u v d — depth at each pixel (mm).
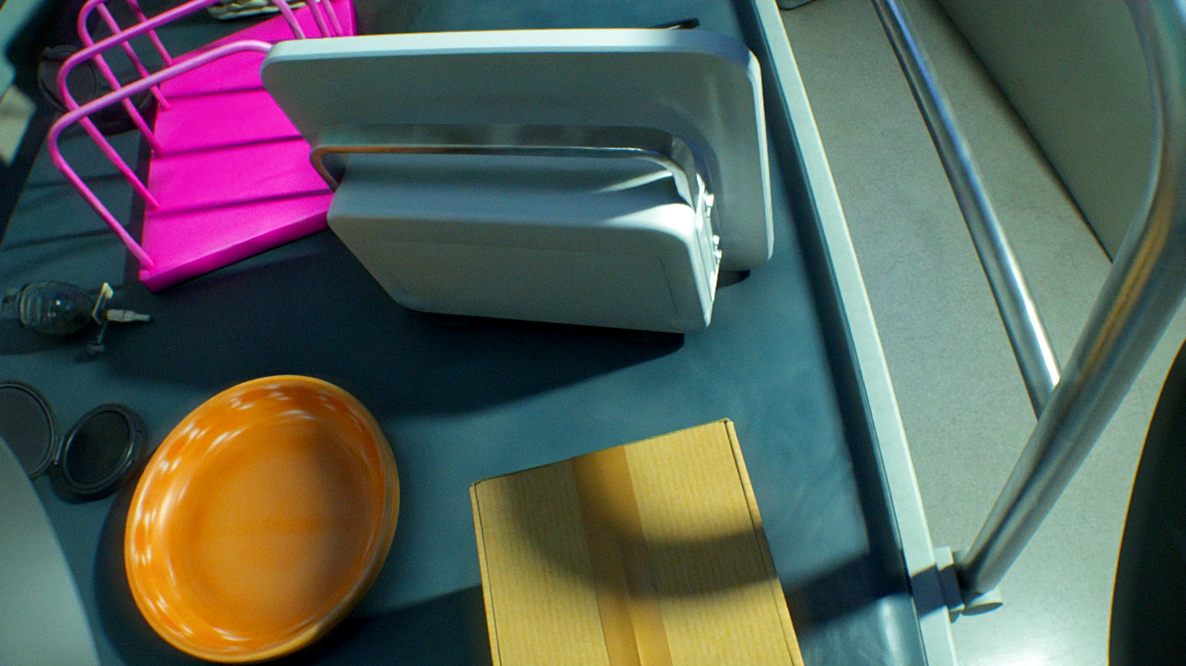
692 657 287
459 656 404
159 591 430
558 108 390
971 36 1578
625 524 317
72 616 93
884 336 1294
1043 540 1083
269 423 486
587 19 648
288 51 388
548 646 298
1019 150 1441
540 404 473
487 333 505
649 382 469
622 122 391
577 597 306
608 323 477
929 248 1364
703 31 342
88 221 632
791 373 457
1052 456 331
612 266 416
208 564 443
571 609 304
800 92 693
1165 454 92
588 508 324
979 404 1206
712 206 431
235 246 560
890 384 542
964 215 403
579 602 305
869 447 434
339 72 391
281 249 572
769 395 452
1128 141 1151
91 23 1042
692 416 453
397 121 420
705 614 295
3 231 850
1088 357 277
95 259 606
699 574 303
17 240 639
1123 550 93
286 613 422
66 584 94
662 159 360
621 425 458
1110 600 1021
